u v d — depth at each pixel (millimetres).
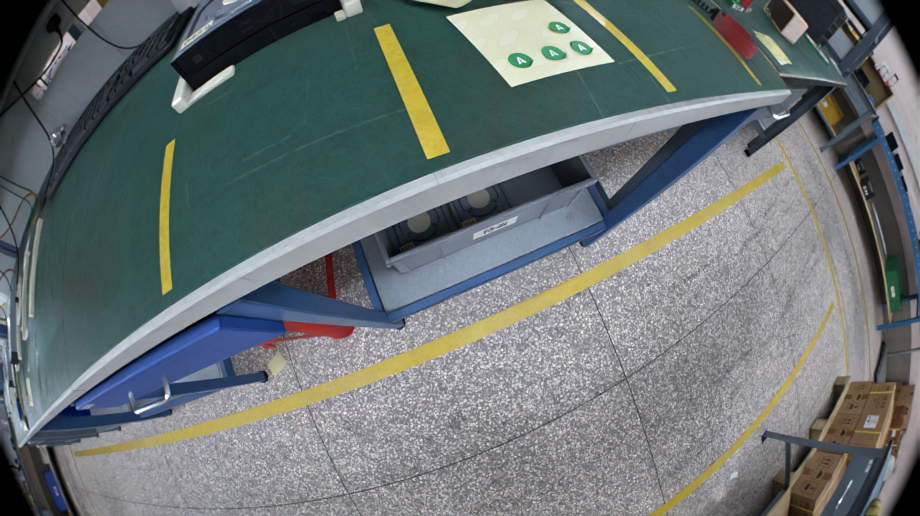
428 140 143
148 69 184
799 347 834
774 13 226
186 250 131
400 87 151
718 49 178
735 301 895
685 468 759
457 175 142
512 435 815
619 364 857
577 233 747
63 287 124
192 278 128
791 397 780
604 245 943
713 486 725
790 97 318
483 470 790
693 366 846
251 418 809
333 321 408
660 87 156
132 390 222
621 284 914
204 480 731
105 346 115
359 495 764
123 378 176
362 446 804
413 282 715
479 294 909
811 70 217
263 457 779
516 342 877
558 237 739
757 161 1053
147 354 185
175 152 149
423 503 762
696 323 880
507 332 884
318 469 780
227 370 670
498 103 149
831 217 1003
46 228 145
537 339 879
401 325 842
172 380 272
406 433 816
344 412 828
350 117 147
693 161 395
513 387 848
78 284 126
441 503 763
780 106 359
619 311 894
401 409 833
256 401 825
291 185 139
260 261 132
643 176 618
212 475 741
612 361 860
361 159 141
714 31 187
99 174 153
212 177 142
